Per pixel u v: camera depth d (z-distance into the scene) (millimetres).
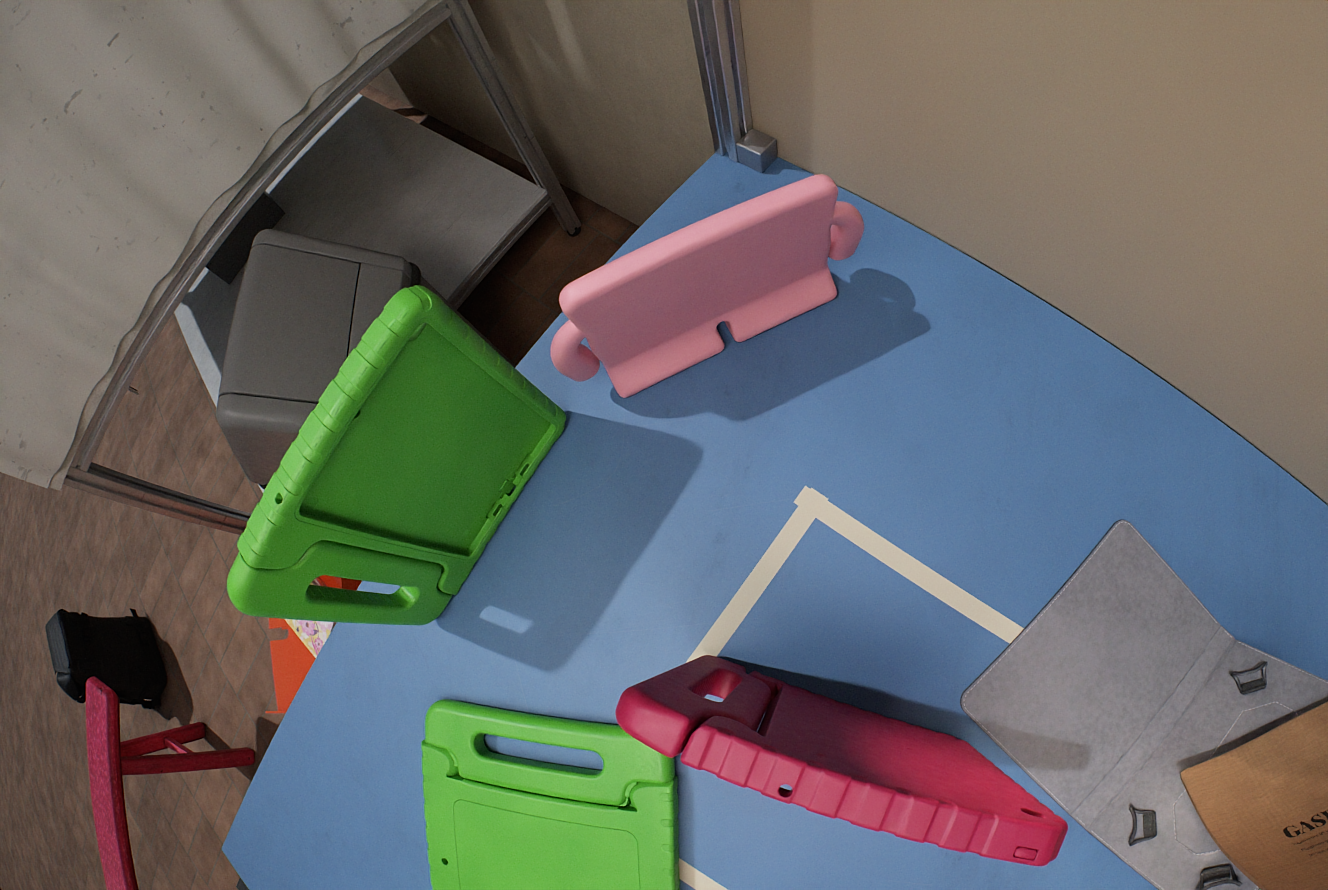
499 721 451
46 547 1146
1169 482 559
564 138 1381
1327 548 523
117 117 363
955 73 452
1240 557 526
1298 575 514
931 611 519
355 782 432
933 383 602
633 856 409
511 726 450
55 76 237
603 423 587
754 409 592
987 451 575
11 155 213
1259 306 429
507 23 1018
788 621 518
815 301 618
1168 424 583
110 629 913
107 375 501
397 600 442
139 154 427
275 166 685
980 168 533
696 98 940
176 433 1376
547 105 1267
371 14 669
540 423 549
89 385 465
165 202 505
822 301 622
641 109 1065
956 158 542
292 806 408
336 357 668
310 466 286
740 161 708
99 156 360
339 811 416
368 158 1483
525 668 495
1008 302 637
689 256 429
